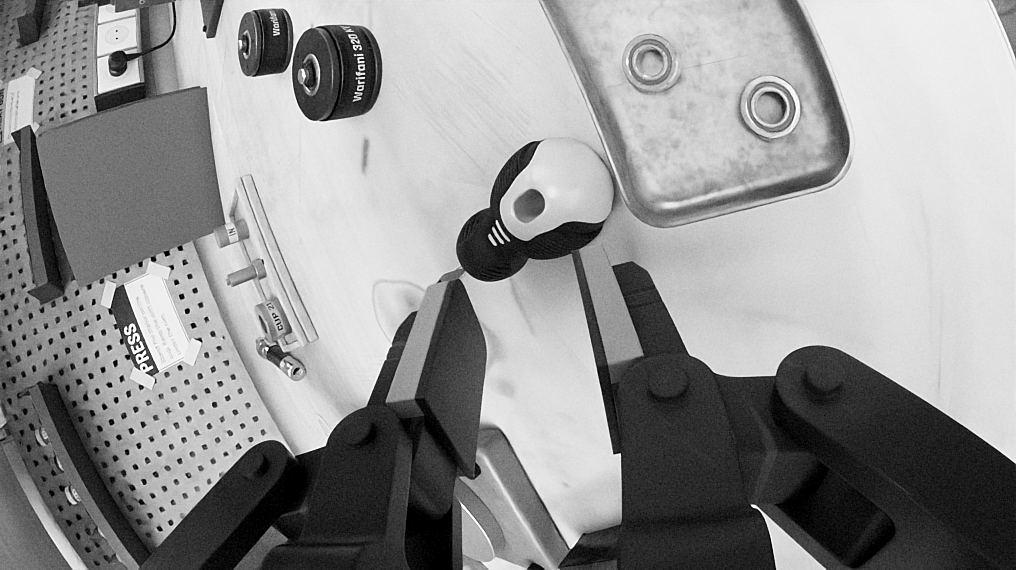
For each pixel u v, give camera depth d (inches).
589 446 6.76
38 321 12.29
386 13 6.20
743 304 4.20
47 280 11.55
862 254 3.07
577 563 6.61
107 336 15.66
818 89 2.82
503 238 4.93
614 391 2.03
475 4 5.04
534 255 4.81
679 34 3.55
